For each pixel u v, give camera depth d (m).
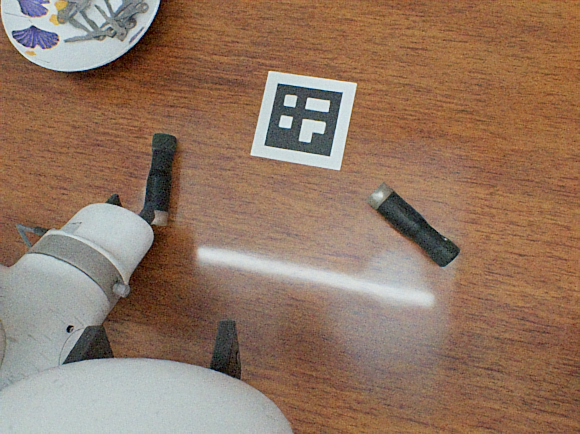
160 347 0.408
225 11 0.452
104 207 0.346
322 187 0.411
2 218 0.449
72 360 0.099
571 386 0.360
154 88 0.449
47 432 0.064
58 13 0.453
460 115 0.405
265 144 0.425
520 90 0.401
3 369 0.241
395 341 0.383
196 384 0.076
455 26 0.418
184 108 0.442
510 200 0.388
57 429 0.064
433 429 0.368
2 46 0.481
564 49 0.402
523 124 0.396
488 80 0.406
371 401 0.378
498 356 0.370
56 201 0.444
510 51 0.408
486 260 0.383
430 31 0.421
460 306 0.380
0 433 0.065
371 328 0.387
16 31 0.433
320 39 0.434
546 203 0.384
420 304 0.385
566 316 0.368
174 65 0.450
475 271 0.383
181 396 0.072
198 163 0.431
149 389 0.072
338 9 0.436
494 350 0.371
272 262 0.407
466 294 0.381
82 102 0.458
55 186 0.447
